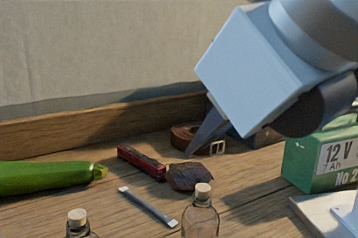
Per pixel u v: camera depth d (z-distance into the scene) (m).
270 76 0.194
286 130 0.224
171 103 0.705
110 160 0.584
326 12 0.167
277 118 0.227
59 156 0.590
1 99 0.555
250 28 0.195
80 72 0.611
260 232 0.429
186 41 0.714
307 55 0.192
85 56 0.606
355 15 0.161
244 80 0.210
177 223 0.433
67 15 0.567
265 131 0.646
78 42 0.592
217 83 0.228
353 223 0.421
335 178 0.519
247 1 0.770
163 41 0.684
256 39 0.194
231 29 0.205
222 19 0.747
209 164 0.586
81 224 0.287
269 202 0.490
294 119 0.217
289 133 0.223
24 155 0.572
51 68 0.581
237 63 0.210
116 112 0.641
